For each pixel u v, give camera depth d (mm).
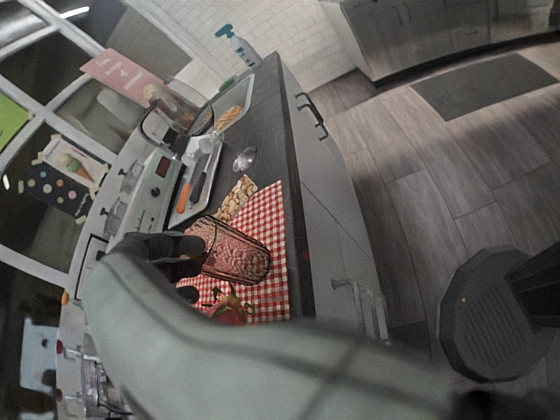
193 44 1438
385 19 953
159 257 123
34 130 339
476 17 683
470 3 601
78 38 453
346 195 804
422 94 1256
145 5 924
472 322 468
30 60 582
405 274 912
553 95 488
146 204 481
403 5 819
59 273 378
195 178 536
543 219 509
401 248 980
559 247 195
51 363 983
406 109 1301
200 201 455
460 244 794
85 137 554
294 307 220
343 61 1821
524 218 592
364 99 1603
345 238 529
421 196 1018
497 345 368
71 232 2896
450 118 1049
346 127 1579
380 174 1231
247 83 767
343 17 1014
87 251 471
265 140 407
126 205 478
